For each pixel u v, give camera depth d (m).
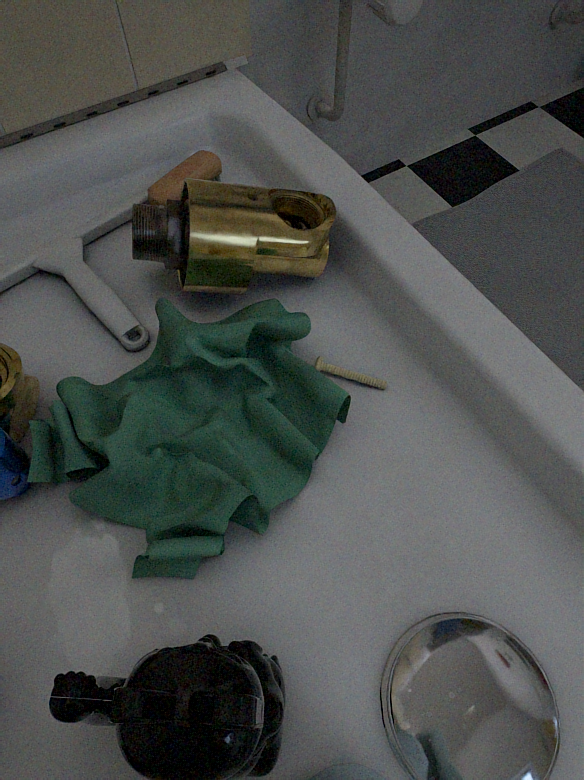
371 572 0.405
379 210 0.533
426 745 0.342
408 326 0.493
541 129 1.009
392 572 0.405
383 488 0.437
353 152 0.897
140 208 0.464
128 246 0.572
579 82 1.082
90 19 0.545
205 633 0.385
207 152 0.593
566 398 0.426
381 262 0.503
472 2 0.801
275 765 0.326
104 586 0.400
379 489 0.437
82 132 0.596
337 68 0.696
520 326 0.774
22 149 0.582
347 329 0.517
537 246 0.851
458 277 0.489
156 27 0.584
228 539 0.418
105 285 0.521
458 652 0.367
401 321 0.498
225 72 0.652
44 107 0.582
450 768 0.336
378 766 0.346
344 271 0.540
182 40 0.608
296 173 0.567
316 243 0.487
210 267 0.465
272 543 0.416
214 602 0.395
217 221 0.453
